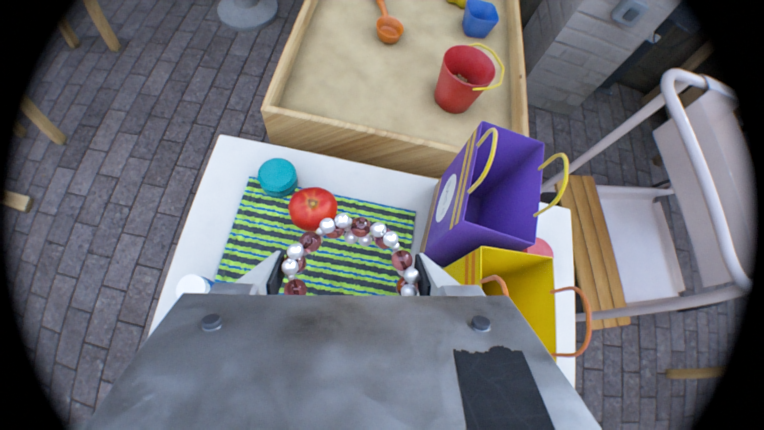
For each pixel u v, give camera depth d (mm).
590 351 1214
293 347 90
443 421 71
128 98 1283
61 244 1052
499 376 84
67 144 1178
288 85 752
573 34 1190
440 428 69
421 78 824
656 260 1299
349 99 764
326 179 502
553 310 309
